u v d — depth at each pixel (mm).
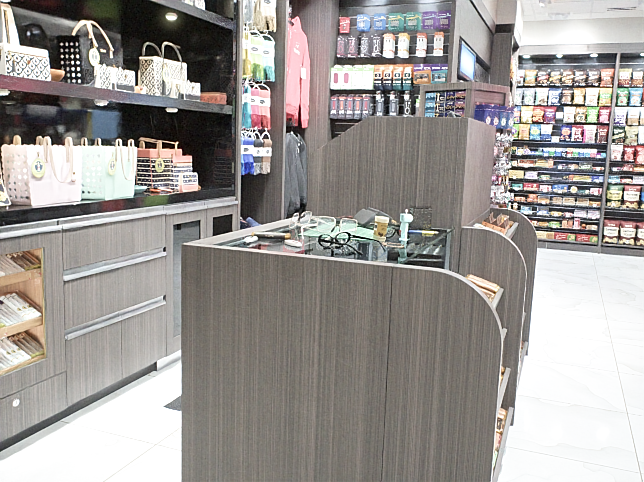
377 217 1888
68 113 3112
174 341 3397
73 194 2698
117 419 2787
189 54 3851
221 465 1764
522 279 2231
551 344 4078
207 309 1714
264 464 1710
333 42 4987
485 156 2777
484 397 1460
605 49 7485
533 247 3030
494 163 3374
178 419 2807
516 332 2263
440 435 1512
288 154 4719
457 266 2312
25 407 2465
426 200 2323
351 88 4954
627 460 2568
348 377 1583
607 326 4545
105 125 3366
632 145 7642
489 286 2164
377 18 4802
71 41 2792
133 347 3068
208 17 3460
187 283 1727
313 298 1591
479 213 2754
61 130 3079
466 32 5036
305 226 2058
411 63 4876
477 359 1454
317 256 1597
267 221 4588
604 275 6436
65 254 2593
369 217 2167
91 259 2740
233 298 1679
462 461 1500
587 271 6622
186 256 1717
